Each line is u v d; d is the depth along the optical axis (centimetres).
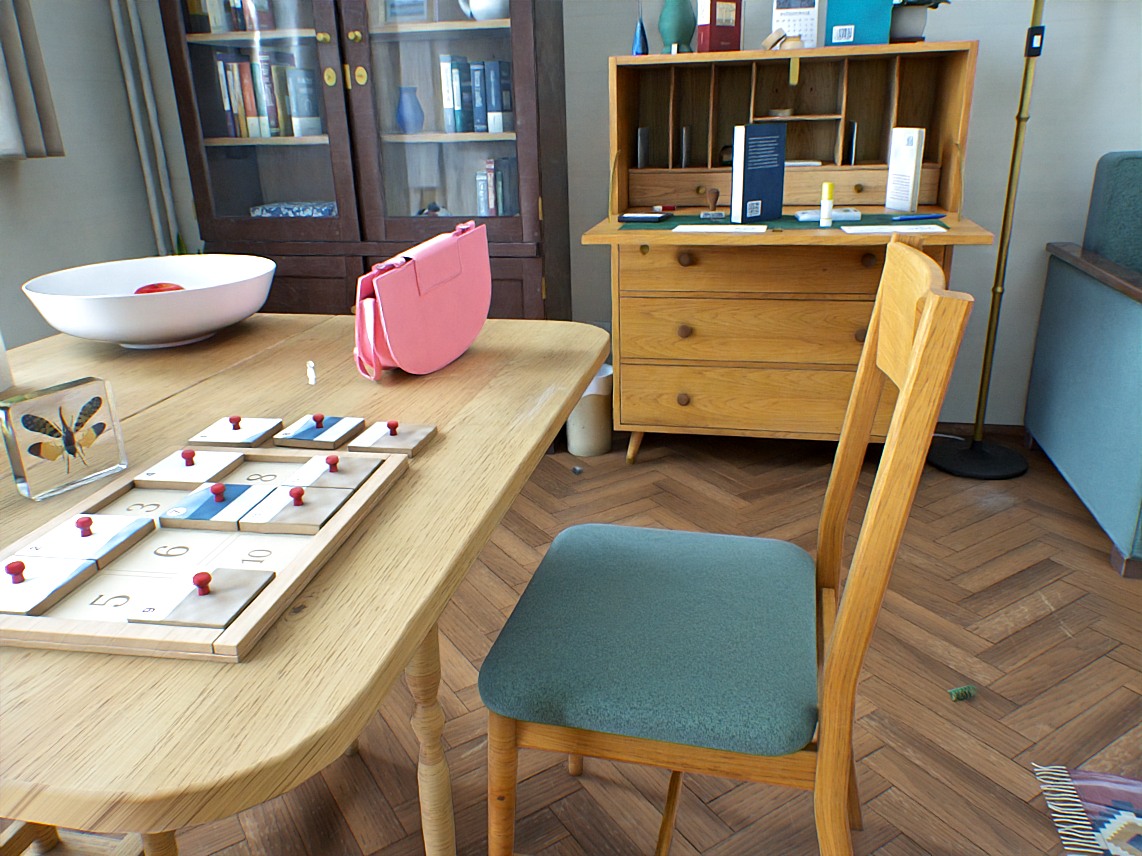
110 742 41.9
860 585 79.9
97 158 280.4
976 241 184.3
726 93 259.9
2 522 65.0
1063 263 242.8
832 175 239.3
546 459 270.8
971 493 239.3
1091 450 215.1
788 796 137.5
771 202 215.4
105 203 284.5
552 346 108.2
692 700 88.5
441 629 184.0
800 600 105.7
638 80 261.8
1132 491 190.6
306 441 77.3
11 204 249.8
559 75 261.4
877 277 228.6
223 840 132.6
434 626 81.1
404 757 148.1
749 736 85.7
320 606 52.8
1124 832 128.8
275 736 41.9
